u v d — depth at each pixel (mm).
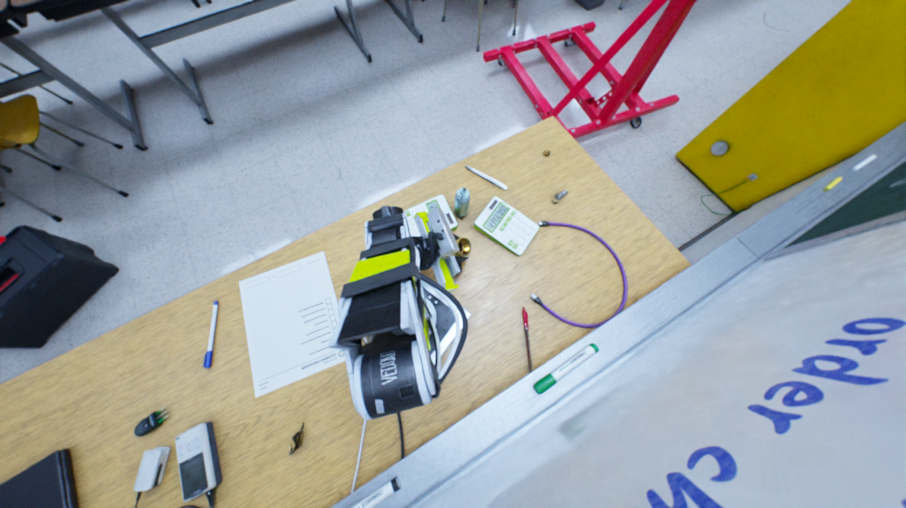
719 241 1055
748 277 498
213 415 587
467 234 729
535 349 628
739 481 178
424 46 2074
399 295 256
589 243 717
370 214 751
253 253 1505
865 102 1014
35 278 1213
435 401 593
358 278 303
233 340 640
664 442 246
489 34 2116
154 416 575
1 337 1205
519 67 1804
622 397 361
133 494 540
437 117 1831
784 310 332
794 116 1182
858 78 1002
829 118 1103
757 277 474
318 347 632
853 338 233
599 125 1630
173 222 1574
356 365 242
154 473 534
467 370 614
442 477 429
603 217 743
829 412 186
